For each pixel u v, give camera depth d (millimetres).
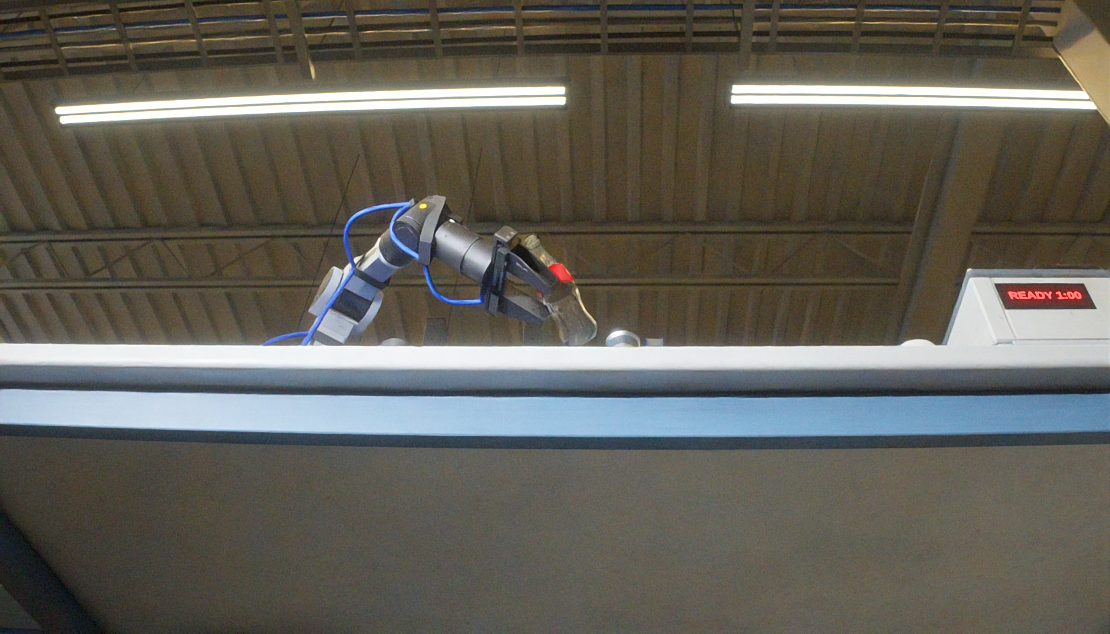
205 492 1124
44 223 5809
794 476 1045
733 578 1209
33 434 963
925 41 4672
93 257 6005
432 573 1232
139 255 5976
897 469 1029
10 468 1117
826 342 6269
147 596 1338
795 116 5042
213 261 5945
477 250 1239
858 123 5049
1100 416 894
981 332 1153
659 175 5368
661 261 5784
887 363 914
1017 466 1020
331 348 963
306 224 5736
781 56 4753
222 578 1279
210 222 5753
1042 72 4746
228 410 956
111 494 1143
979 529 1113
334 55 3343
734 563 1182
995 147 4094
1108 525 1102
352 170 5432
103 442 1063
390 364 944
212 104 3934
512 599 1272
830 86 3782
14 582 1257
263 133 5249
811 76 3769
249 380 968
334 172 5397
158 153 5388
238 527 1178
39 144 5362
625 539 1150
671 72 4848
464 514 1126
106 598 1354
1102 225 5365
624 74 4915
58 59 3333
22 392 985
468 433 921
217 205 5603
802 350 931
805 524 1113
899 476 1039
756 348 936
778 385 937
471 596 1272
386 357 950
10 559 1208
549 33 4764
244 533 1187
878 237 5494
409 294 6122
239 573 1265
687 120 5098
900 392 933
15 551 1213
